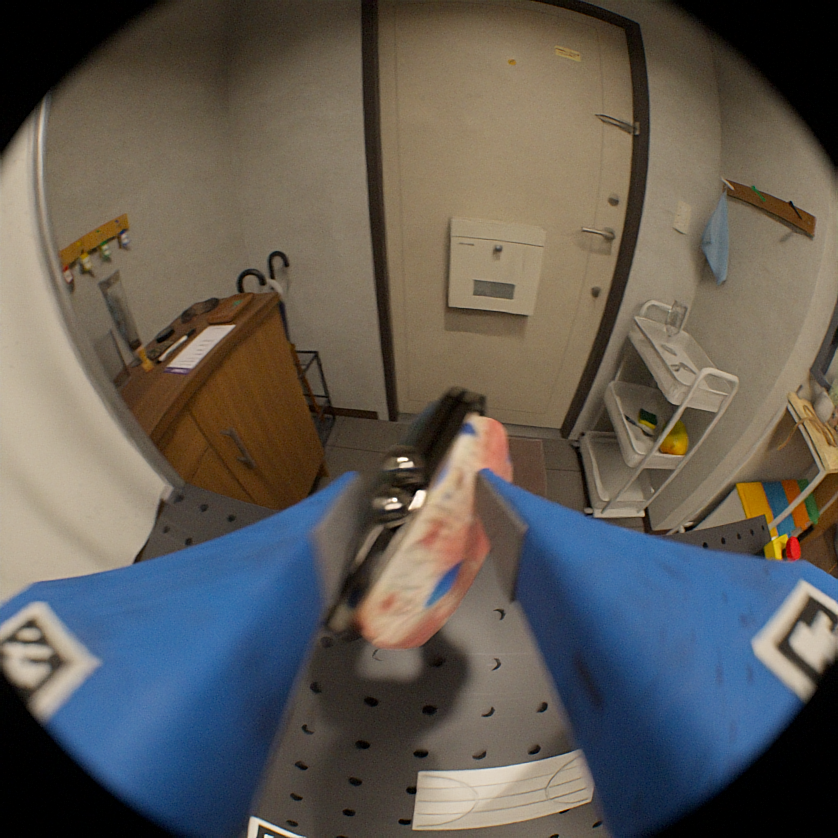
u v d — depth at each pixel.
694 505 0.806
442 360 1.308
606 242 0.799
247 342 0.647
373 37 0.341
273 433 0.813
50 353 0.123
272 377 0.781
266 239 0.941
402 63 0.455
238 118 0.549
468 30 0.314
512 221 0.842
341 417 1.574
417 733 0.149
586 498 1.187
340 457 1.394
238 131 0.593
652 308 0.865
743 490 0.582
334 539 0.063
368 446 1.438
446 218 0.879
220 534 0.286
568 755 0.105
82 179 0.174
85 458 0.176
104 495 0.200
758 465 0.583
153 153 0.352
